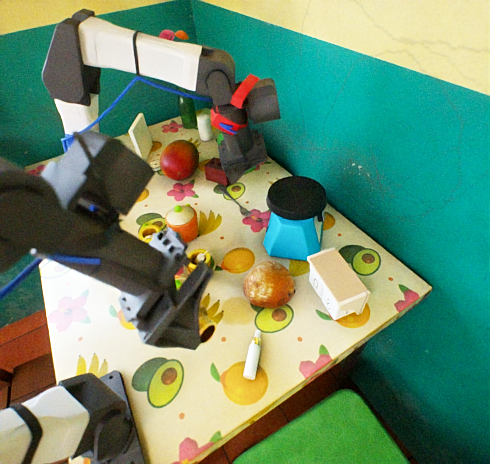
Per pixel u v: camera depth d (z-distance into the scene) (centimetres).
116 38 45.7
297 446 70.0
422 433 89.6
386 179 60.5
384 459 67.2
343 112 63.0
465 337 59.9
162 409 48.4
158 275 30.7
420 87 46.8
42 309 150.2
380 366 94.5
